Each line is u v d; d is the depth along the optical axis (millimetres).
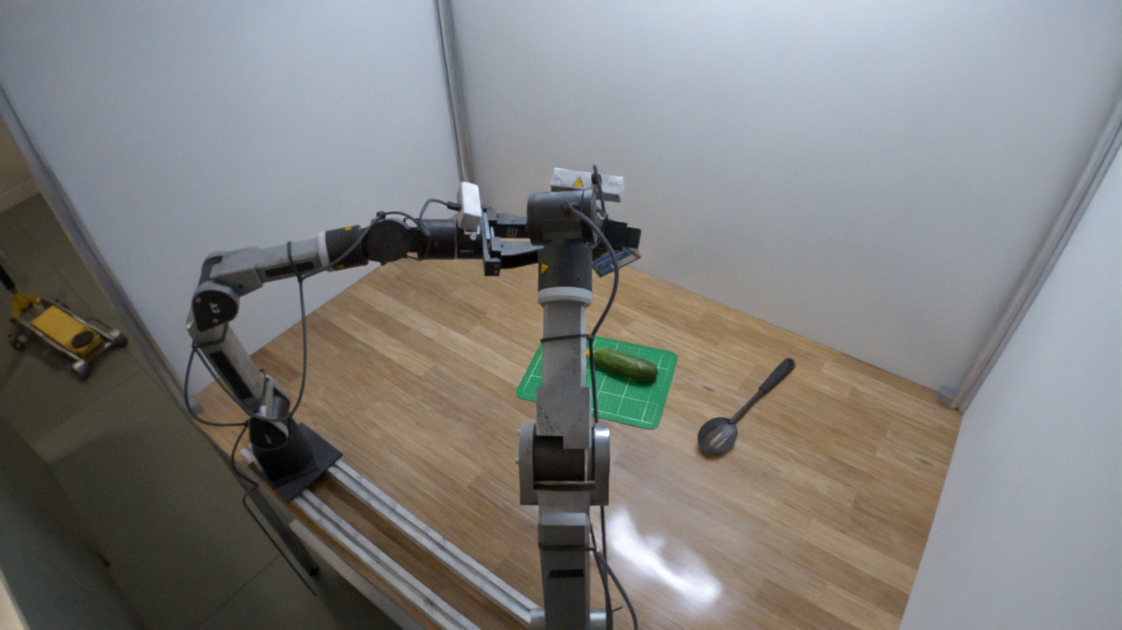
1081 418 547
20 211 3433
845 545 984
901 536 990
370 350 1350
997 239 983
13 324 2631
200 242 1144
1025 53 810
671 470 1106
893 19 892
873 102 983
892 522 1011
